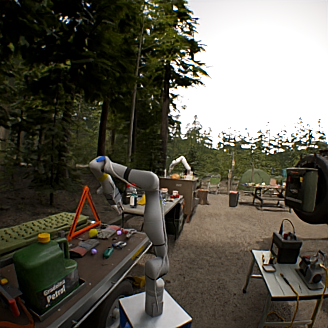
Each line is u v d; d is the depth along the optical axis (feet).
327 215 3.961
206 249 7.679
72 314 1.579
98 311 2.221
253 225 11.164
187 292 4.614
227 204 18.452
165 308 2.453
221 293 4.501
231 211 15.291
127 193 6.140
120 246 3.541
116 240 3.990
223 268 5.975
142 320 2.144
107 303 2.467
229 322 3.282
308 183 4.407
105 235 4.042
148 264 2.290
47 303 1.485
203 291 4.649
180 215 9.743
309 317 2.761
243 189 30.632
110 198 3.121
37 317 1.307
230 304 3.965
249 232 9.843
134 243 3.927
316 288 2.284
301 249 6.868
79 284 2.120
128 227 10.080
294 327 2.617
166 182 12.101
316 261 2.485
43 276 1.506
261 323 2.519
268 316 3.244
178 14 37.924
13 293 1.161
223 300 4.168
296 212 5.534
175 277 5.420
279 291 2.542
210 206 17.160
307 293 2.271
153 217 2.445
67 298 1.776
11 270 2.016
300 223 11.024
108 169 2.747
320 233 8.553
